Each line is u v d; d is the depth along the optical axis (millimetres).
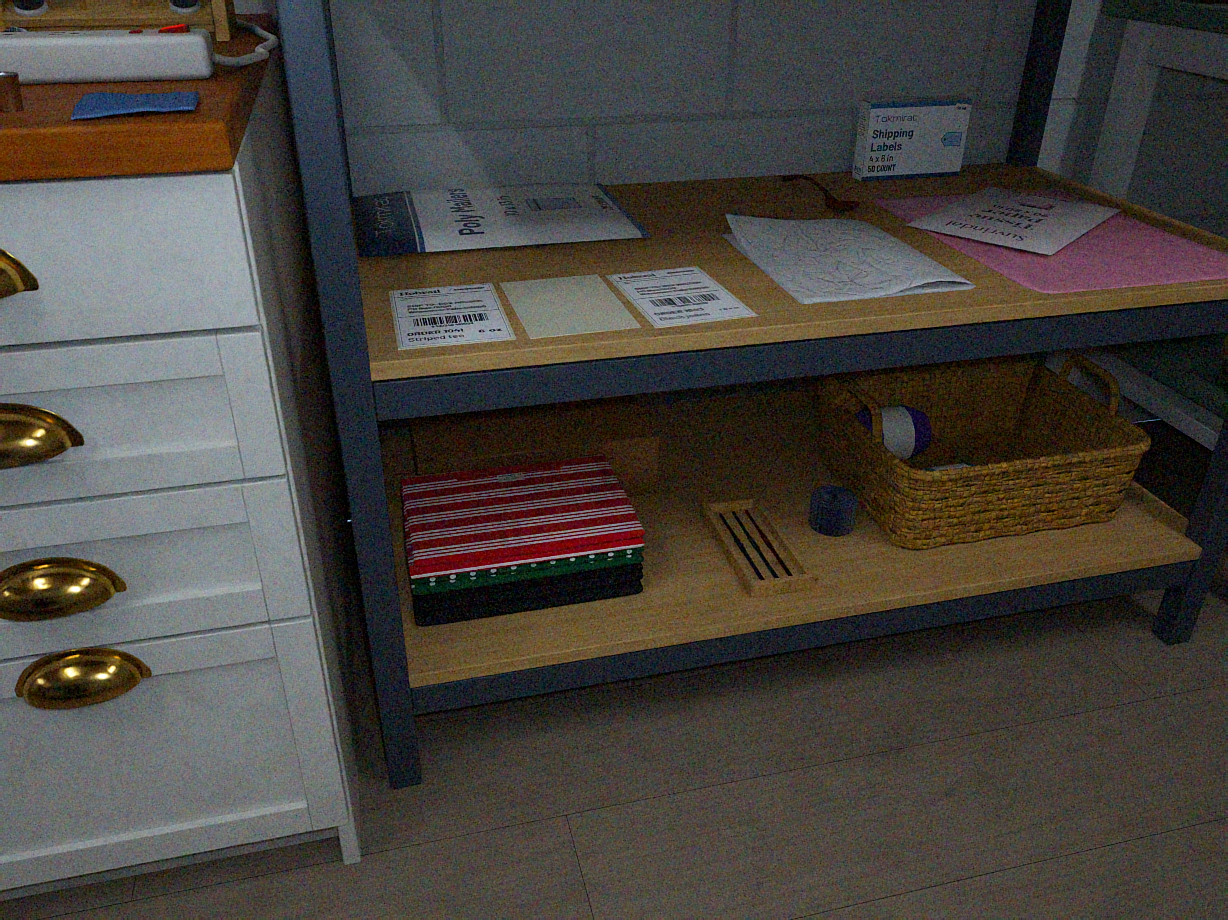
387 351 895
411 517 1159
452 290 1031
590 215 1218
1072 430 1401
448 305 994
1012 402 1514
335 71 1234
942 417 1501
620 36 1346
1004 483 1227
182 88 745
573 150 1404
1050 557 1250
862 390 1278
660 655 1130
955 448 1484
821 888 1013
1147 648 1344
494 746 1179
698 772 1146
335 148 778
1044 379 1453
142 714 867
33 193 643
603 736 1194
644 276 1075
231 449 761
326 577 1022
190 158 646
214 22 984
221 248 688
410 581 1110
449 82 1320
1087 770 1154
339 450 1540
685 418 1576
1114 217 1293
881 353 1006
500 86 1338
